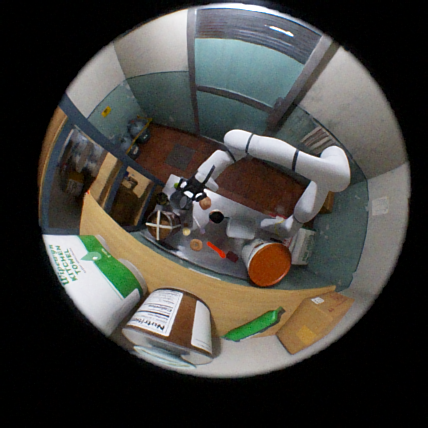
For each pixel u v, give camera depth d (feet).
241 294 0.612
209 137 5.541
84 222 0.531
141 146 5.688
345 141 2.093
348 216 3.125
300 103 2.121
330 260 3.092
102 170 1.149
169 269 0.606
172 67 2.014
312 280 2.596
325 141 2.472
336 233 3.515
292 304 0.598
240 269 2.359
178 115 4.632
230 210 2.629
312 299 0.552
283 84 1.793
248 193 5.770
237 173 5.922
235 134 1.085
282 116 2.890
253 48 1.083
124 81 2.167
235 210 2.641
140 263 0.581
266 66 1.490
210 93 2.933
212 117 4.084
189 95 3.289
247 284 1.969
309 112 2.206
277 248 1.742
